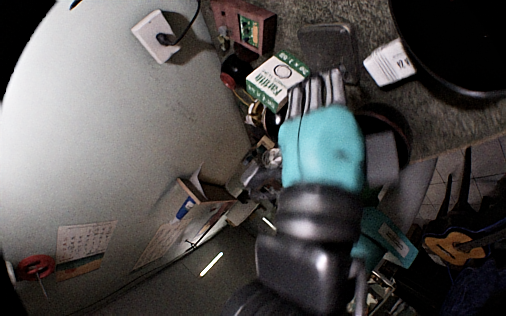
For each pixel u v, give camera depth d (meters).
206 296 1.938
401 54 0.090
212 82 0.504
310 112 0.103
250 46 0.247
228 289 2.467
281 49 0.246
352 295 0.066
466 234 0.292
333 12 0.119
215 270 2.727
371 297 2.983
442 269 0.842
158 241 1.069
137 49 0.213
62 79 0.105
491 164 0.277
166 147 0.551
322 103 0.107
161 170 0.615
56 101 0.116
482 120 0.055
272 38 0.227
